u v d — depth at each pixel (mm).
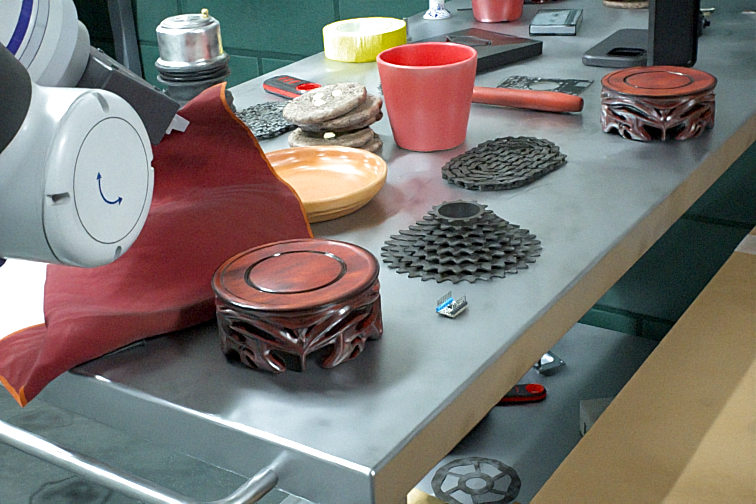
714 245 1957
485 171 1052
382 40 1507
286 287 740
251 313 719
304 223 923
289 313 711
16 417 2349
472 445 1792
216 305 752
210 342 782
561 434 1803
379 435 656
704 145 1096
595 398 1897
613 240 897
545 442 1785
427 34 1647
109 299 837
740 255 1130
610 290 2115
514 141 1130
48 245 571
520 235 891
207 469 2119
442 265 859
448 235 865
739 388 896
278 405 696
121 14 2540
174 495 654
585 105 1251
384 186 1052
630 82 1143
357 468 628
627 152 1093
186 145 911
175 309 791
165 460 2157
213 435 693
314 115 1106
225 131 917
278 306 713
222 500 646
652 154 1082
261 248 805
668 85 1123
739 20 1586
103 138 583
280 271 765
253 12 2371
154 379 738
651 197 977
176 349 776
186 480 2090
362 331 740
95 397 755
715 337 976
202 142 920
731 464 801
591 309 2157
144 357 768
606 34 1565
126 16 2554
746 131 1172
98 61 768
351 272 755
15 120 551
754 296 1044
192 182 932
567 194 999
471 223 871
